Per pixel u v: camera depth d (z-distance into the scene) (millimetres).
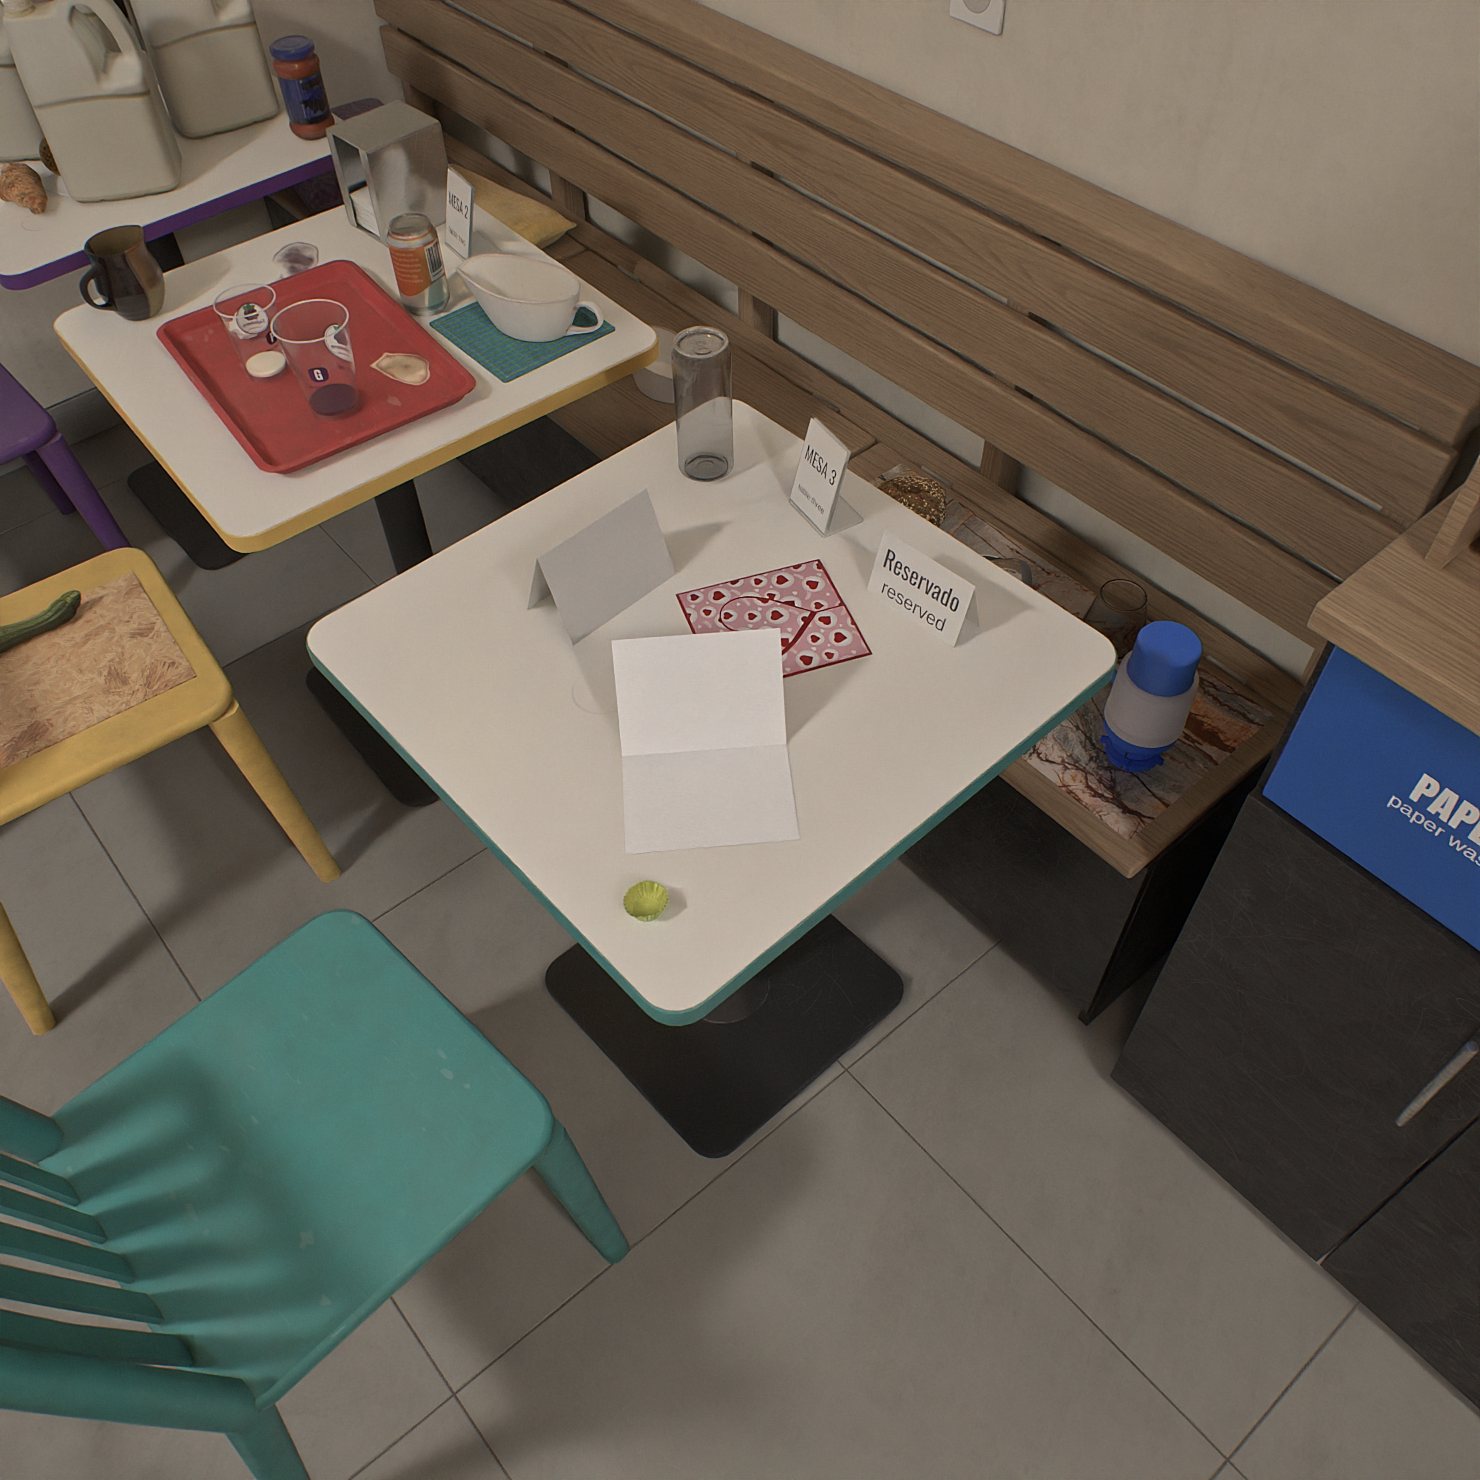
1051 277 1595
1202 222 1481
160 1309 1201
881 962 1888
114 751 1643
